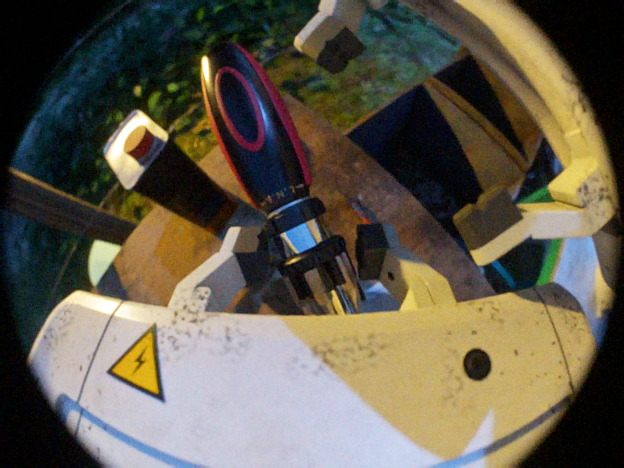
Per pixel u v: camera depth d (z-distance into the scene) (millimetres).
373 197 344
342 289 86
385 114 722
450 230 960
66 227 317
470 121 638
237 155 83
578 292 229
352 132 671
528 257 1044
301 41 62
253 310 323
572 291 233
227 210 338
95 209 404
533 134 721
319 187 355
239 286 90
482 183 794
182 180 224
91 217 384
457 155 821
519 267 1042
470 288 297
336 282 85
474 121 681
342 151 366
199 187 255
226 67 78
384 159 1066
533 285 691
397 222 332
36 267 1290
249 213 357
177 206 241
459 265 307
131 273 357
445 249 315
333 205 347
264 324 51
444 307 51
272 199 83
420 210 332
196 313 54
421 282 68
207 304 65
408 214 333
